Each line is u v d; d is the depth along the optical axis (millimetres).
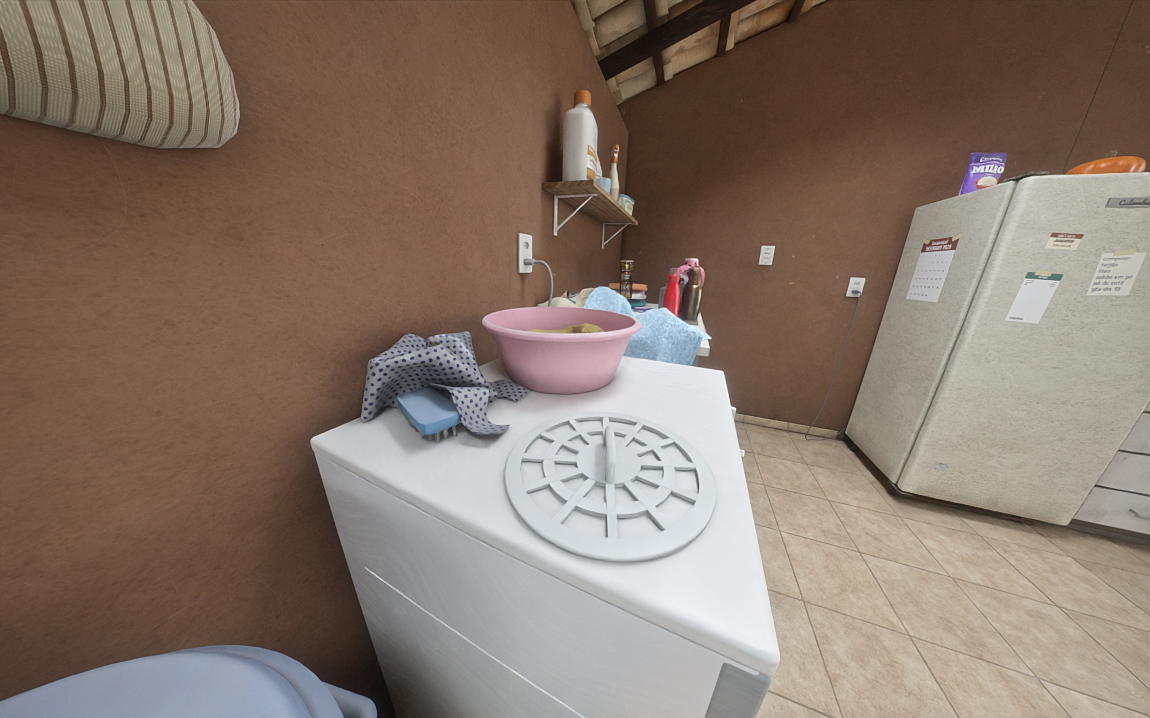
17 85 171
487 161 678
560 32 904
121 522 257
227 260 305
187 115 230
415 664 429
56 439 223
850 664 758
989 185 1207
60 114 193
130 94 202
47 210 208
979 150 1332
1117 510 1075
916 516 1264
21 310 204
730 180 1755
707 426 444
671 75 1704
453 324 650
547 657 272
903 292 1454
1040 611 881
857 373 1755
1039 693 694
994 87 1263
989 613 877
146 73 204
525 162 826
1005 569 1019
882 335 1576
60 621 232
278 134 329
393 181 472
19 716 148
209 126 247
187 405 290
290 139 340
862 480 1499
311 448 407
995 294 1024
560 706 285
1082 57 1147
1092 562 1046
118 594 259
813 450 1763
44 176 205
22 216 200
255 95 306
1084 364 978
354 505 365
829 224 1628
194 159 273
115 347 245
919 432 1259
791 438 1895
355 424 409
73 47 175
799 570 1021
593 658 243
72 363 226
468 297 684
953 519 1246
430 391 440
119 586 259
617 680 238
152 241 256
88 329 231
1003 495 1156
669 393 562
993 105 1278
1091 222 893
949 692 699
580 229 1300
